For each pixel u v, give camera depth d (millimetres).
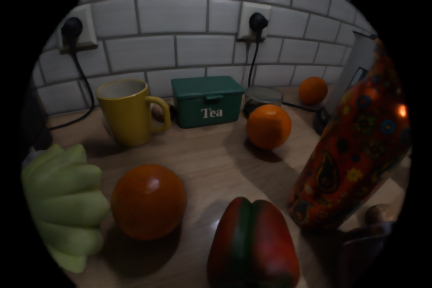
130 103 245
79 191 139
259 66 487
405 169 290
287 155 305
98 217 141
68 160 149
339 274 133
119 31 321
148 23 331
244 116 392
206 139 327
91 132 324
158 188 151
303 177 190
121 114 249
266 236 124
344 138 131
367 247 118
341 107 134
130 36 336
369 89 114
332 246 184
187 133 338
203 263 169
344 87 301
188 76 435
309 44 493
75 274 144
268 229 130
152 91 426
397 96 96
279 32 439
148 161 275
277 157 299
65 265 126
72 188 135
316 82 421
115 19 304
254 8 367
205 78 368
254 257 114
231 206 165
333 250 181
